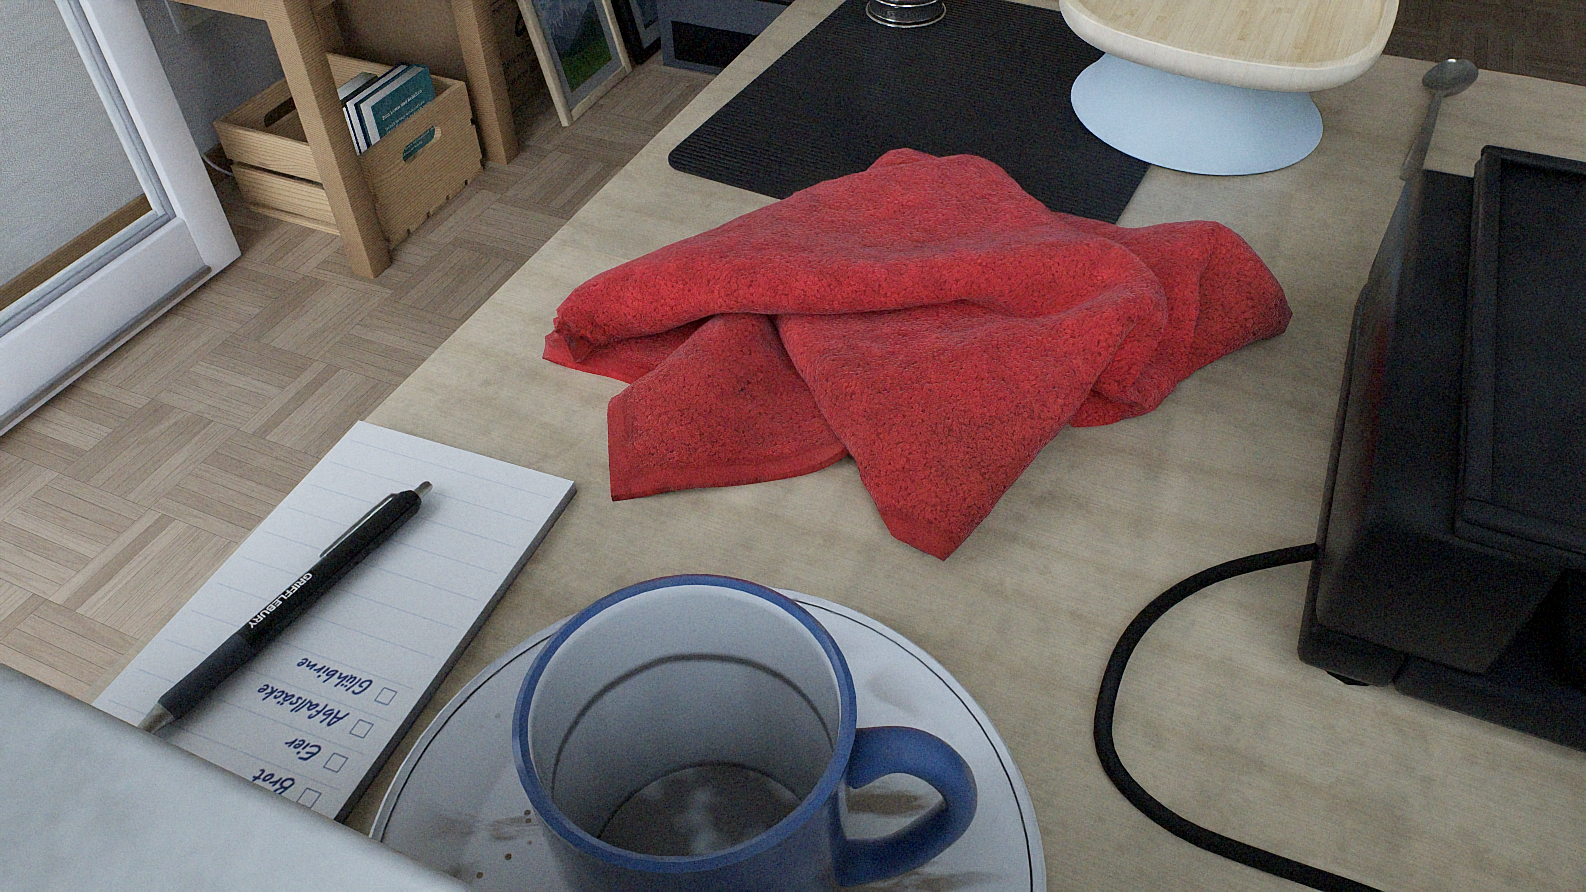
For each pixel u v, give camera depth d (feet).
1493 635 1.136
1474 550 1.084
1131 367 1.519
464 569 1.425
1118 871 1.154
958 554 1.451
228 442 5.194
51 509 4.922
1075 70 2.337
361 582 1.413
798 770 1.127
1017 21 2.502
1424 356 1.263
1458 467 1.124
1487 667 1.169
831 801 0.872
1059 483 1.535
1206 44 1.966
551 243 1.956
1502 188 1.454
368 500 1.511
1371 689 1.299
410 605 1.386
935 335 1.585
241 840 0.496
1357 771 1.227
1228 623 1.367
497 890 1.128
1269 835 1.178
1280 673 1.316
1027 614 1.383
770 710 1.094
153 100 5.420
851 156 2.119
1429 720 1.269
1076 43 2.422
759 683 1.073
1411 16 7.991
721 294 1.624
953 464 1.433
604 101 7.369
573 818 1.051
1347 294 1.811
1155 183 2.049
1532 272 1.329
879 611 1.390
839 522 1.493
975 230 1.724
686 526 1.494
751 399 1.610
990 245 1.614
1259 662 1.327
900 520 1.436
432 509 1.497
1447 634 1.159
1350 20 2.036
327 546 1.456
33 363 5.231
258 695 1.300
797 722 1.071
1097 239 1.590
